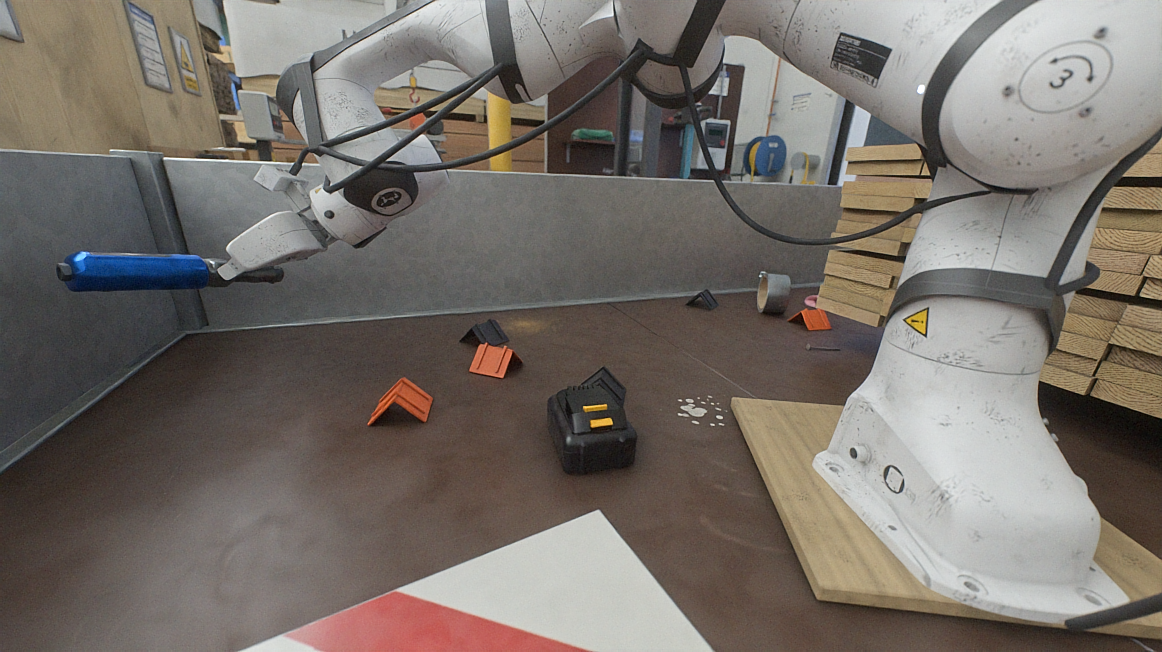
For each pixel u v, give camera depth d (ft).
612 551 1.144
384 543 1.155
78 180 1.825
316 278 2.759
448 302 3.123
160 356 2.216
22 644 0.883
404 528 1.206
